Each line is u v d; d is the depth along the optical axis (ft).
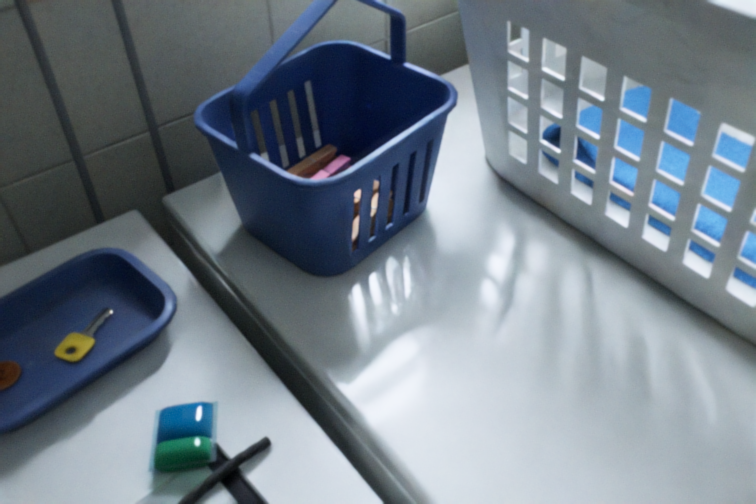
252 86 1.510
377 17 2.656
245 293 1.788
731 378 1.561
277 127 2.644
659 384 1.553
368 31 2.666
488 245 1.886
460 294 1.759
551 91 2.405
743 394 1.531
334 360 1.619
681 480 1.389
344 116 2.094
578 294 1.751
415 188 1.845
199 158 2.499
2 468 1.439
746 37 1.128
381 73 1.939
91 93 2.123
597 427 1.478
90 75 2.091
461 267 1.828
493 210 1.990
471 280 1.794
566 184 1.835
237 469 1.411
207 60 2.306
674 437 1.458
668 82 1.379
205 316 1.724
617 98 1.513
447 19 2.894
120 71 2.142
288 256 1.825
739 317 1.597
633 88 2.189
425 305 1.735
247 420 1.508
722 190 1.899
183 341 1.669
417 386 1.562
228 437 1.479
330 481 1.402
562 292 1.757
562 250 1.866
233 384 1.576
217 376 1.593
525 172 1.956
